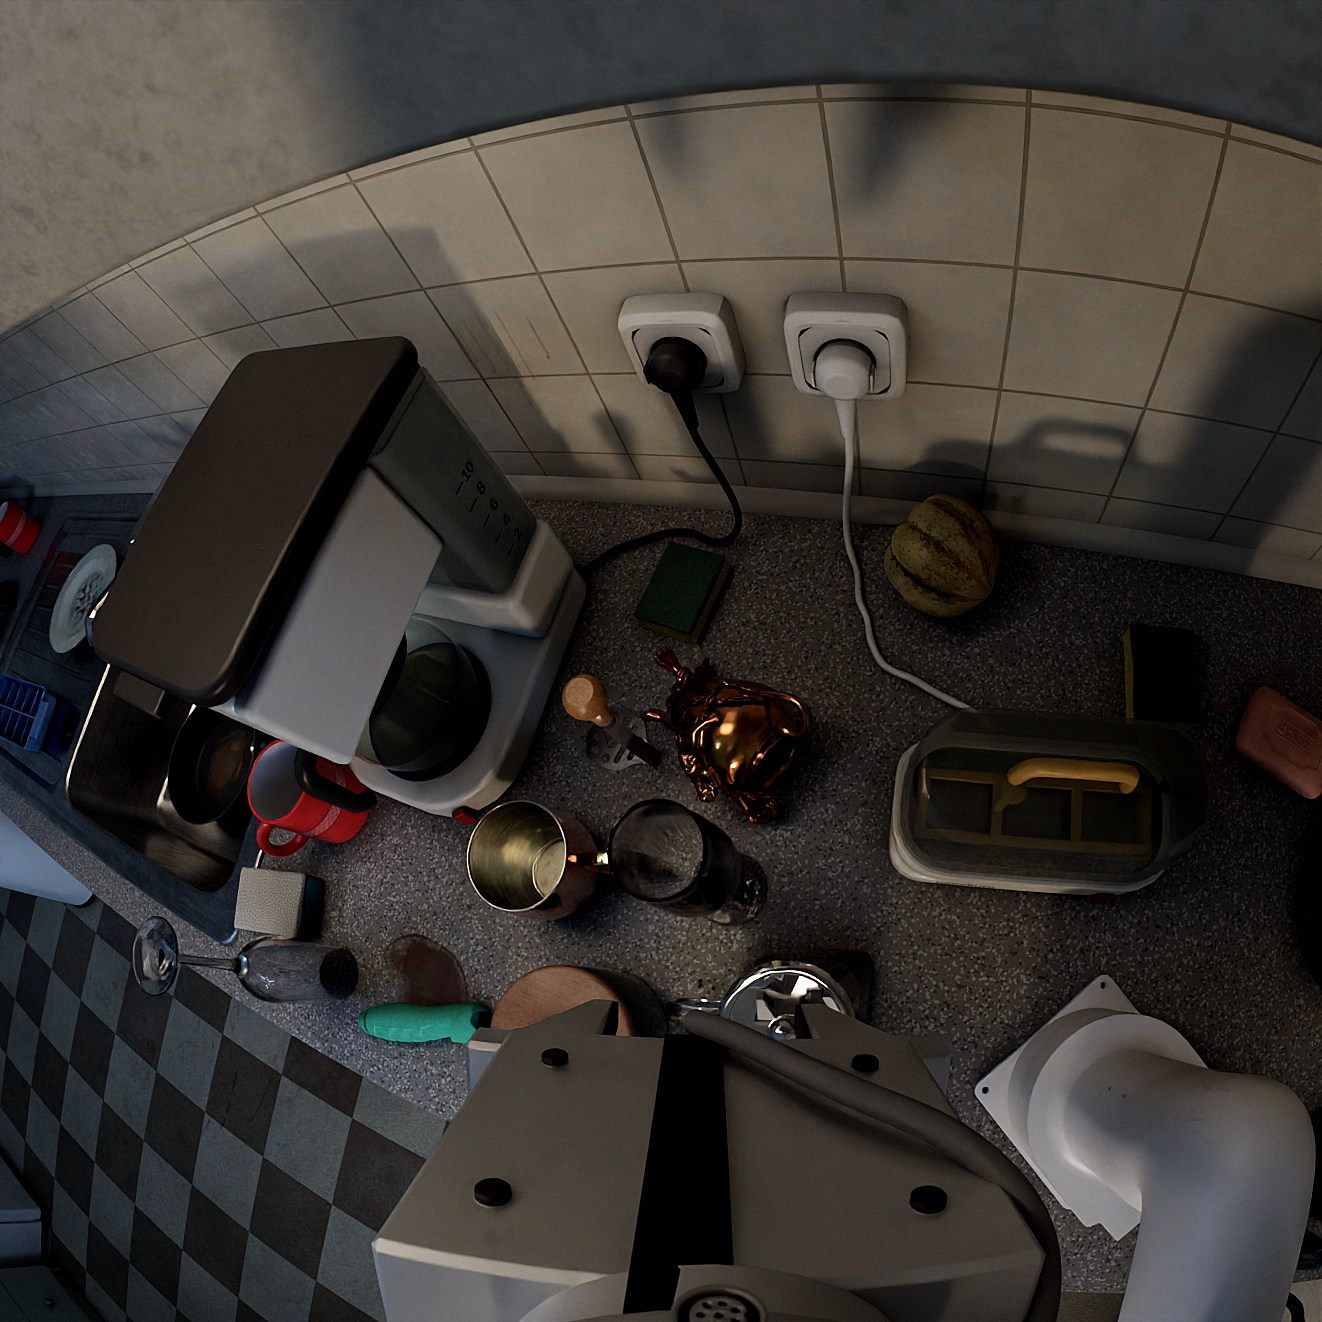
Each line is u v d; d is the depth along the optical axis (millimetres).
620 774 603
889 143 315
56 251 60
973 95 273
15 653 1014
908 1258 76
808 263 409
